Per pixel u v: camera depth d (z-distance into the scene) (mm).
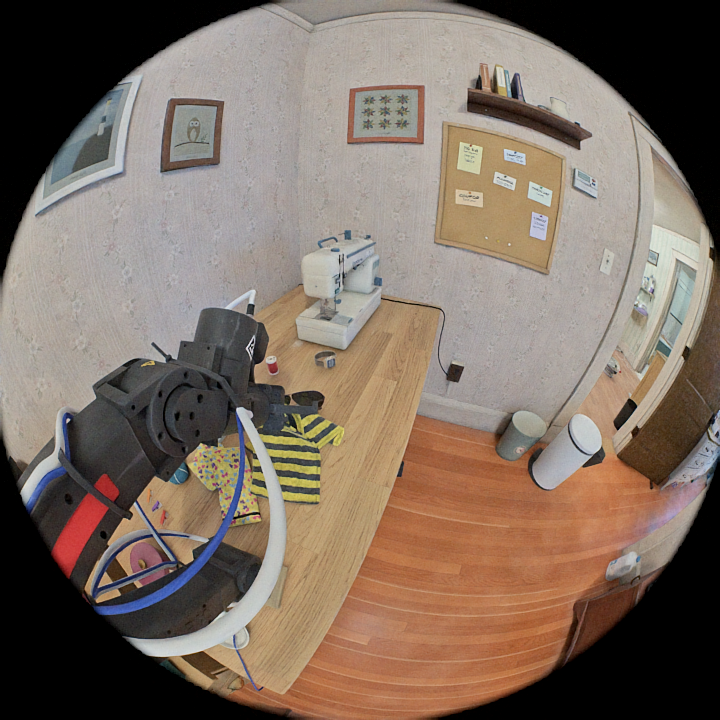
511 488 1015
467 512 943
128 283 379
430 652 338
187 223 498
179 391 112
